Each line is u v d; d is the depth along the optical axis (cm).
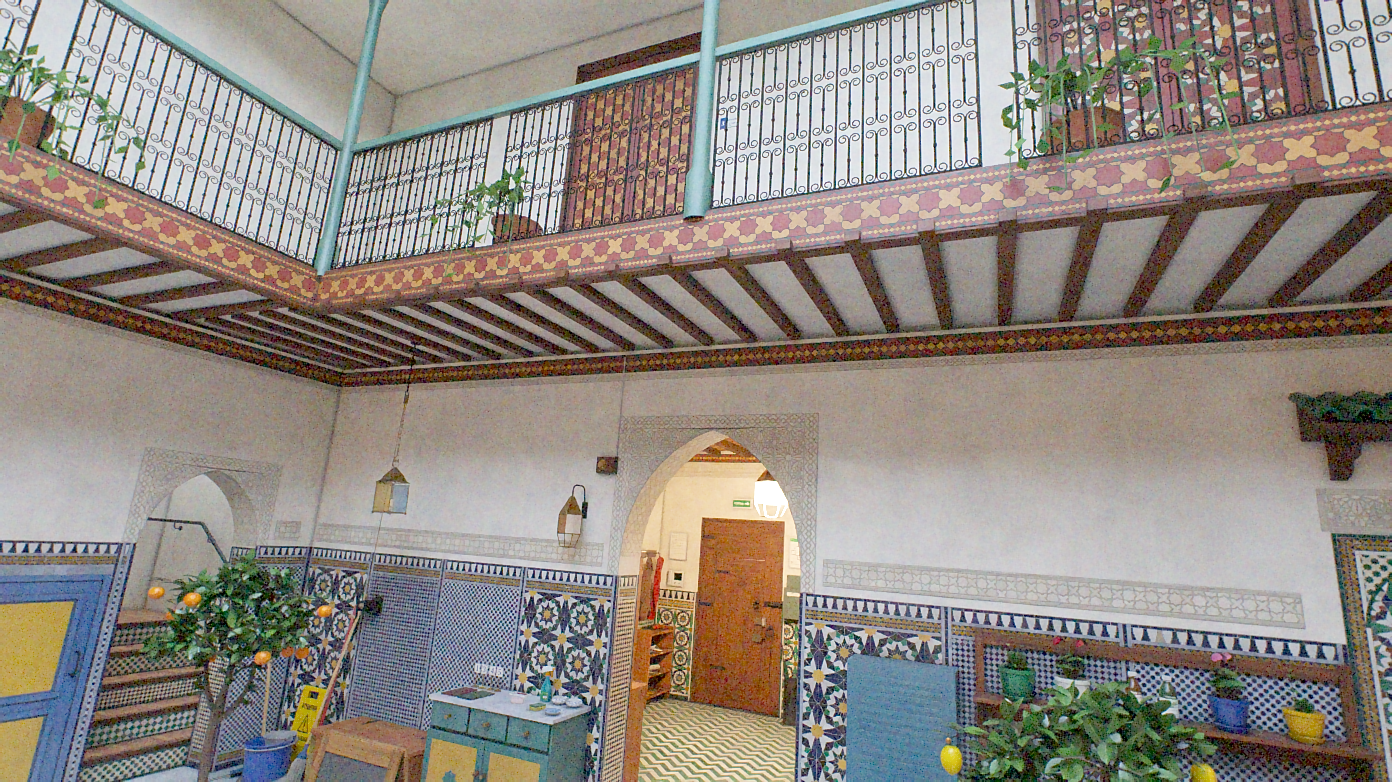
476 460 533.8
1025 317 390.7
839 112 470.9
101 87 458.8
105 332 456.1
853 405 418.5
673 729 705.4
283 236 574.3
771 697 793.9
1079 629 342.9
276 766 501.8
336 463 599.9
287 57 582.9
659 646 858.7
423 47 615.9
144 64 482.9
